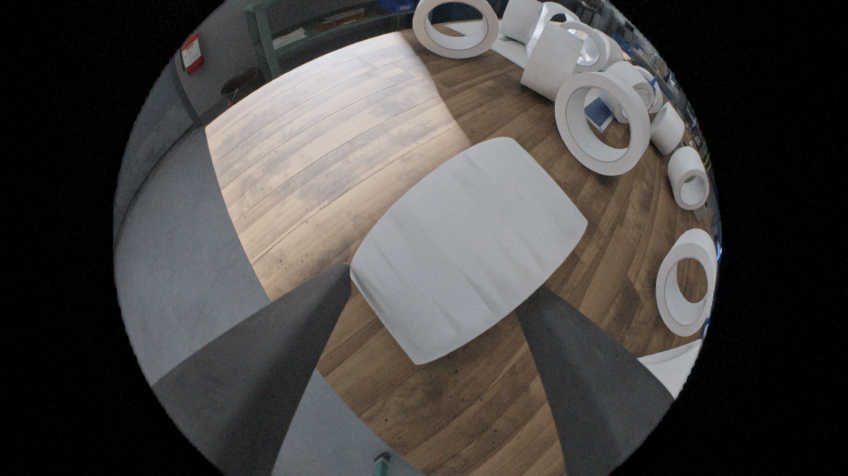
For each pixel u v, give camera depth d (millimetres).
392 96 240
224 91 1170
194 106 1121
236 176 194
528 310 82
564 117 216
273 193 190
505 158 85
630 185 233
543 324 68
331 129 218
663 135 235
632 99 134
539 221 76
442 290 77
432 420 140
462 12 1478
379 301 96
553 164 225
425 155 213
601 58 263
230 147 207
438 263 78
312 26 1144
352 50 278
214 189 1126
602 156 209
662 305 170
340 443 765
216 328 874
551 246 73
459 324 76
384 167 206
